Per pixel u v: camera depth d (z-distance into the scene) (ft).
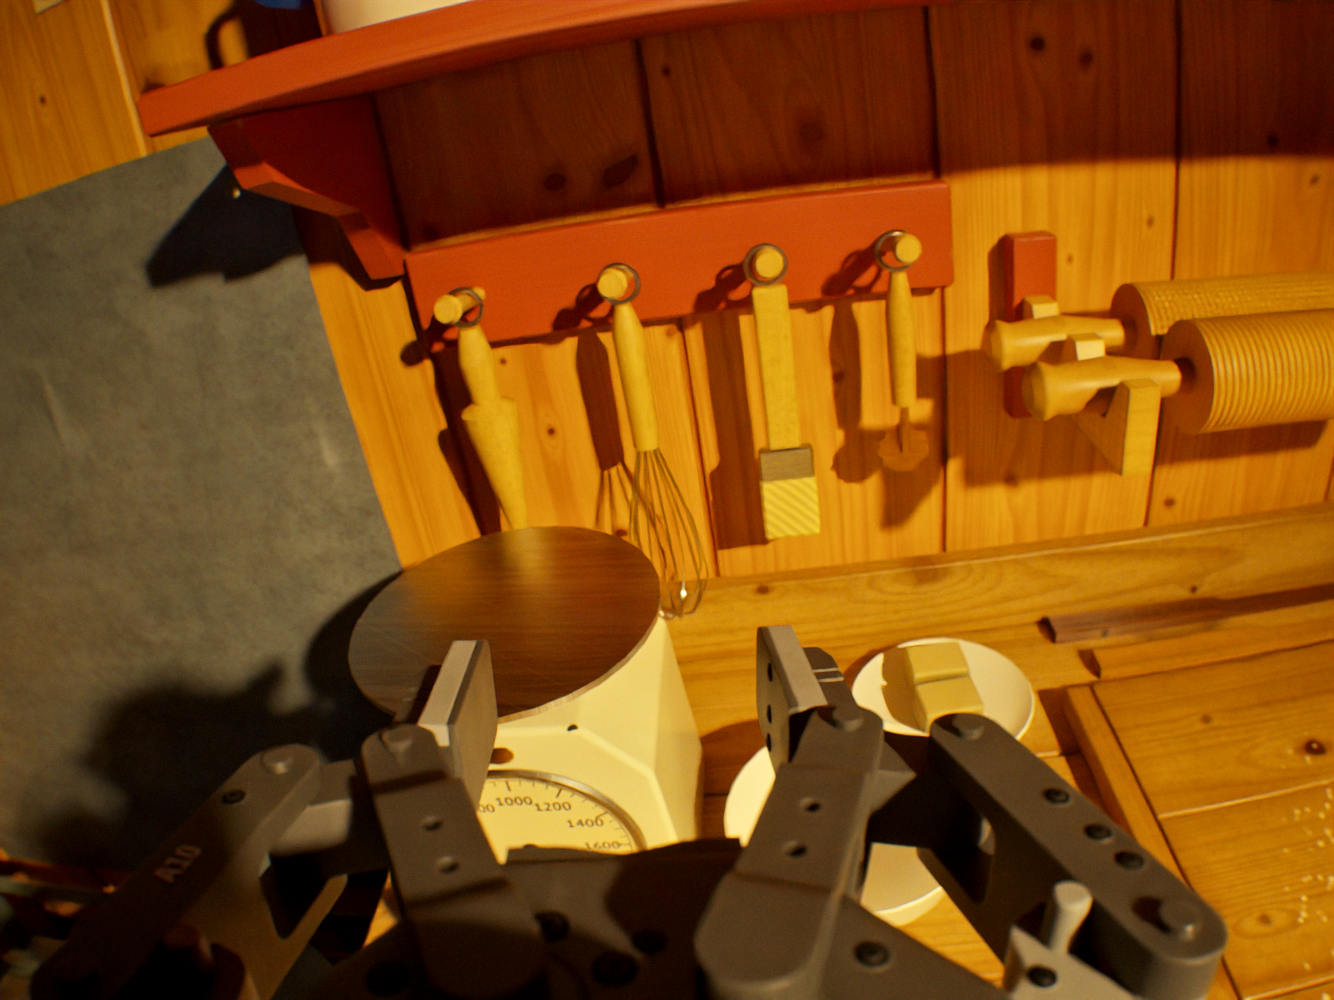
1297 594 1.971
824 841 0.308
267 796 0.366
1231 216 1.681
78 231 1.715
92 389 1.911
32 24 1.568
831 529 2.120
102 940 0.264
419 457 2.075
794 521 1.892
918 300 1.832
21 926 2.841
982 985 0.253
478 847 0.311
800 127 1.670
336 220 1.798
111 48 1.603
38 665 2.400
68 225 1.708
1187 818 1.415
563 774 1.334
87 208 1.689
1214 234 1.708
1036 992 0.267
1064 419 1.945
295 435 1.949
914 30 1.559
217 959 0.290
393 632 1.427
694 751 1.751
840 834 0.312
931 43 1.585
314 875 0.393
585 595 1.448
